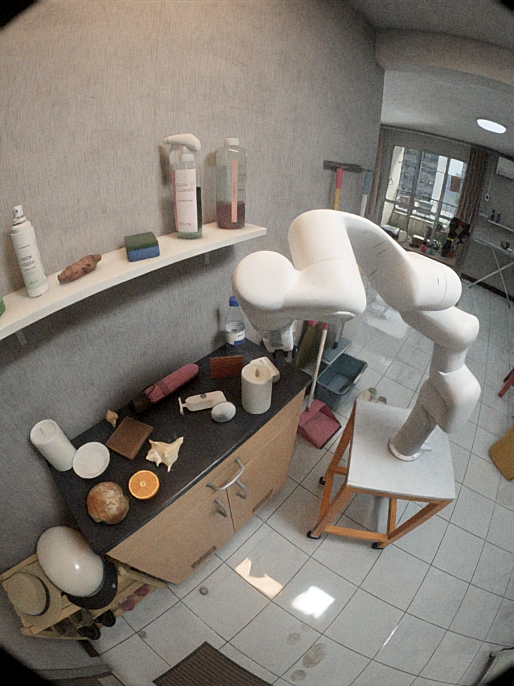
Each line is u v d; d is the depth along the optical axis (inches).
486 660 15.75
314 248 11.92
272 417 31.07
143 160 20.24
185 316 32.87
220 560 42.95
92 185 17.96
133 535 20.11
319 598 37.13
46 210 15.92
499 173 116.19
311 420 72.18
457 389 21.83
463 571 36.95
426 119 102.77
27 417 20.54
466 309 129.86
